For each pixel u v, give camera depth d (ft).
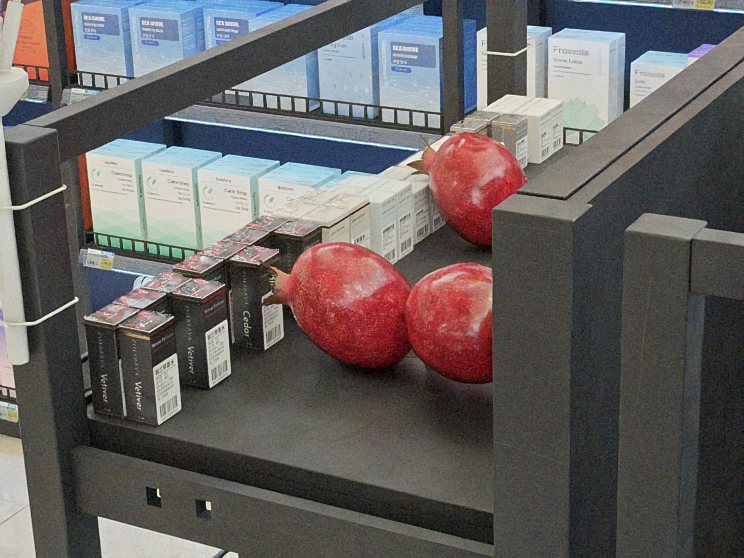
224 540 3.568
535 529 3.126
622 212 3.149
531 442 3.063
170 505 3.610
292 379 3.918
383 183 4.633
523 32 5.631
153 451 3.697
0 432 12.723
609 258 3.122
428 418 3.703
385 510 3.433
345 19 4.606
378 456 3.540
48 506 3.741
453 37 9.517
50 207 3.517
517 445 3.080
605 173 3.122
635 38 10.388
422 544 3.308
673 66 9.230
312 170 10.783
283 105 10.362
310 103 10.300
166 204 11.102
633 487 2.978
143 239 11.340
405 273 4.537
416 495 3.381
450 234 4.816
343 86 10.131
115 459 3.664
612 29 10.441
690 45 10.231
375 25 9.974
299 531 3.455
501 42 5.594
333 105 10.213
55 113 3.610
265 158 12.079
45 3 10.877
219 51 4.098
